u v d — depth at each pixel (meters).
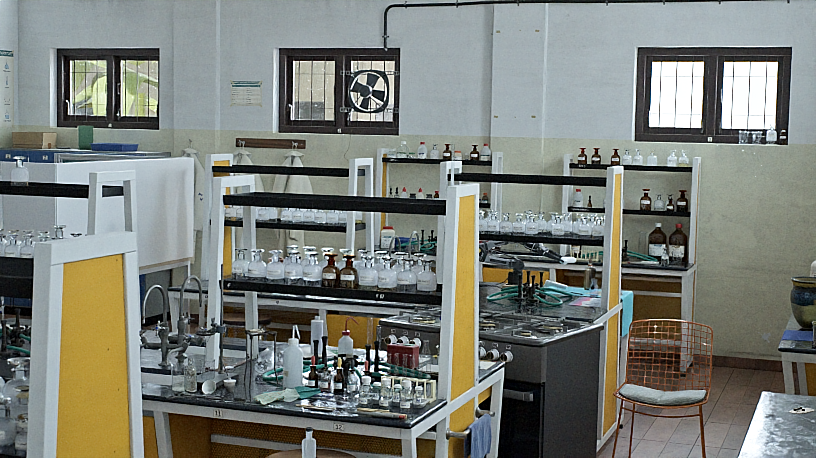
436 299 4.523
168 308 10.930
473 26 9.821
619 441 7.094
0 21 11.092
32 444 2.279
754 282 9.212
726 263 9.273
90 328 2.404
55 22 11.177
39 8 11.226
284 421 4.307
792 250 9.101
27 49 11.303
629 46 9.405
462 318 4.645
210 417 4.836
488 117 9.833
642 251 9.485
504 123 9.728
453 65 9.902
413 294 4.550
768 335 9.204
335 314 6.952
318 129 10.462
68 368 2.342
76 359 2.365
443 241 7.095
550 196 9.704
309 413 4.255
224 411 4.387
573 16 9.537
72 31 11.122
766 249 9.165
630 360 9.528
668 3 9.281
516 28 9.638
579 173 9.611
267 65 10.473
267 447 4.744
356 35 10.173
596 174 9.565
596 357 5.870
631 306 7.454
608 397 6.961
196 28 10.614
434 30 9.936
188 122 10.708
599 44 9.483
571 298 7.139
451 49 9.898
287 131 10.564
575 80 9.568
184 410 4.444
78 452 2.386
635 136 9.539
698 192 9.202
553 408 5.538
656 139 9.485
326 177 10.360
